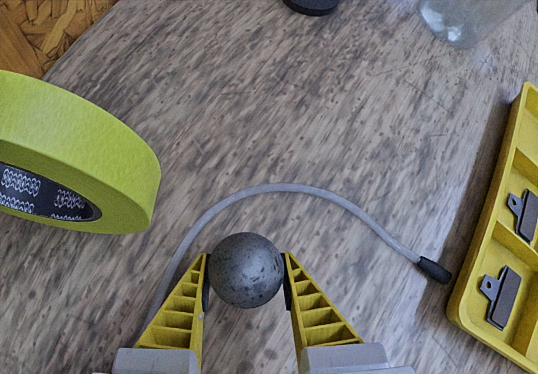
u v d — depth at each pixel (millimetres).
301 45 230
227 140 207
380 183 223
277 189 208
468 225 232
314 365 116
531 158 258
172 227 191
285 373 191
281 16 232
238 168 205
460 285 210
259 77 219
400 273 215
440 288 219
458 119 248
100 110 93
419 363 208
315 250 206
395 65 245
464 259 227
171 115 202
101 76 196
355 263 210
